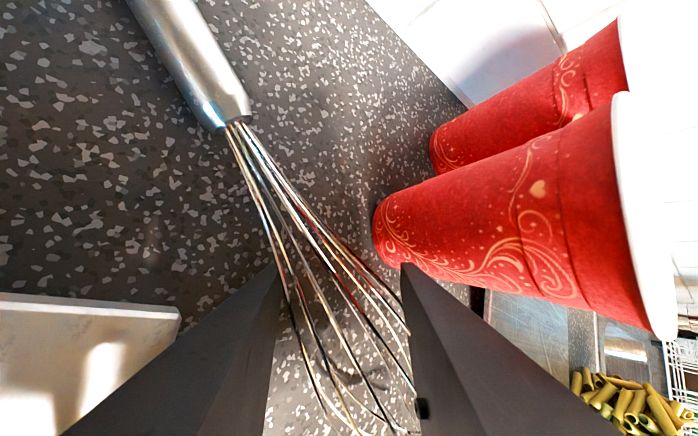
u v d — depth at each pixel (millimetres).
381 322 155
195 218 105
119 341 75
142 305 88
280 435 114
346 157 154
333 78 156
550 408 51
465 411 55
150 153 99
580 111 124
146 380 58
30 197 80
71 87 88
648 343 624
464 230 104
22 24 83
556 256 79
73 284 83
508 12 171
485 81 221
